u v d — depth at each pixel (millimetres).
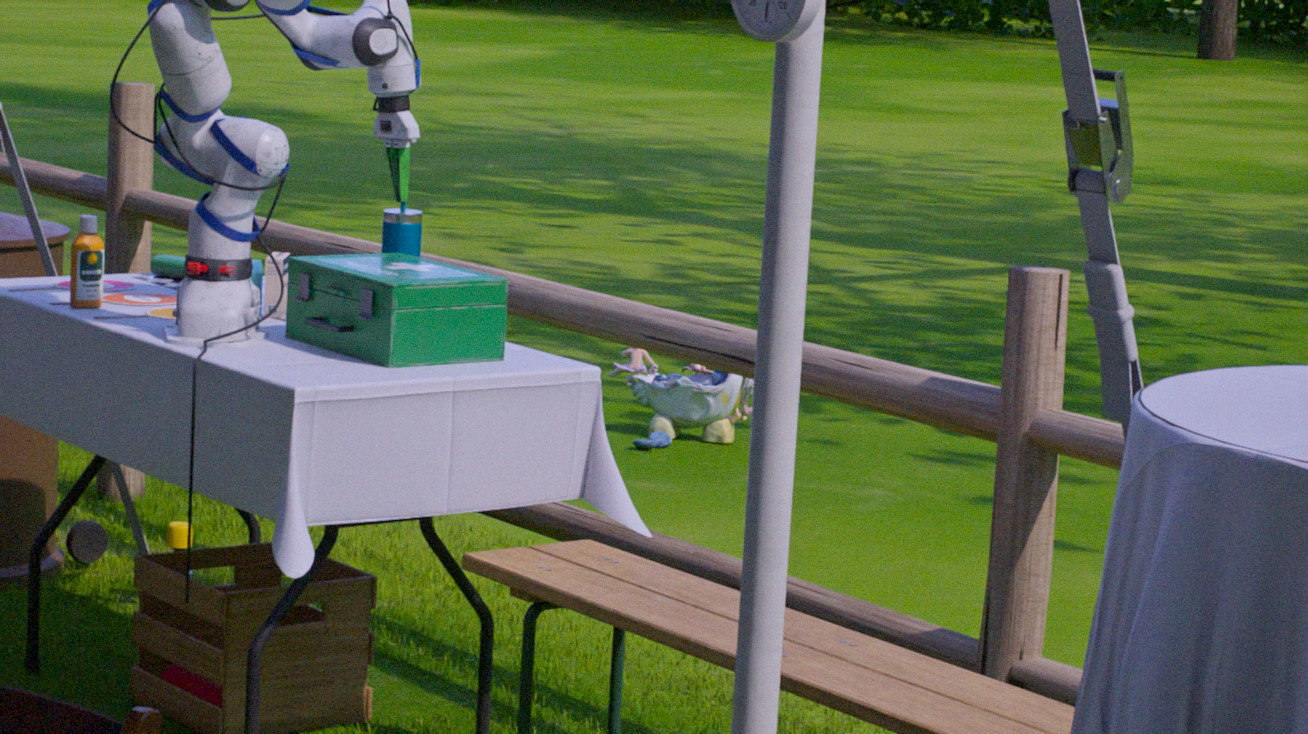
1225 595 3077
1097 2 32342
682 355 5714
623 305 5836
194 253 5375
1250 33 35879
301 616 5868
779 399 3346
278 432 5010
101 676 5909
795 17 3231
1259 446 3071
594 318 5890
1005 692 4462
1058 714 4360
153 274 6126
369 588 5658
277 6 5350
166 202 7194
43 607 6405
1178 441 3148
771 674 3401
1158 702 3126
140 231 7377
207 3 5174
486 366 5265
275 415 5010
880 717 4335
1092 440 4877
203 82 5242
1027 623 5044
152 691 5688
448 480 5172
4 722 3004
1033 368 4971
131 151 7336
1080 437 4898
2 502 6511
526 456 5267
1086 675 3342
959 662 5134
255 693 5231
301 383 4993
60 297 5754
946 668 4578
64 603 6449
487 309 5292
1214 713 3101
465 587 5474
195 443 5218
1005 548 5031
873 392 5262
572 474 5348
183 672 5706
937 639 5200
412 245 5649
